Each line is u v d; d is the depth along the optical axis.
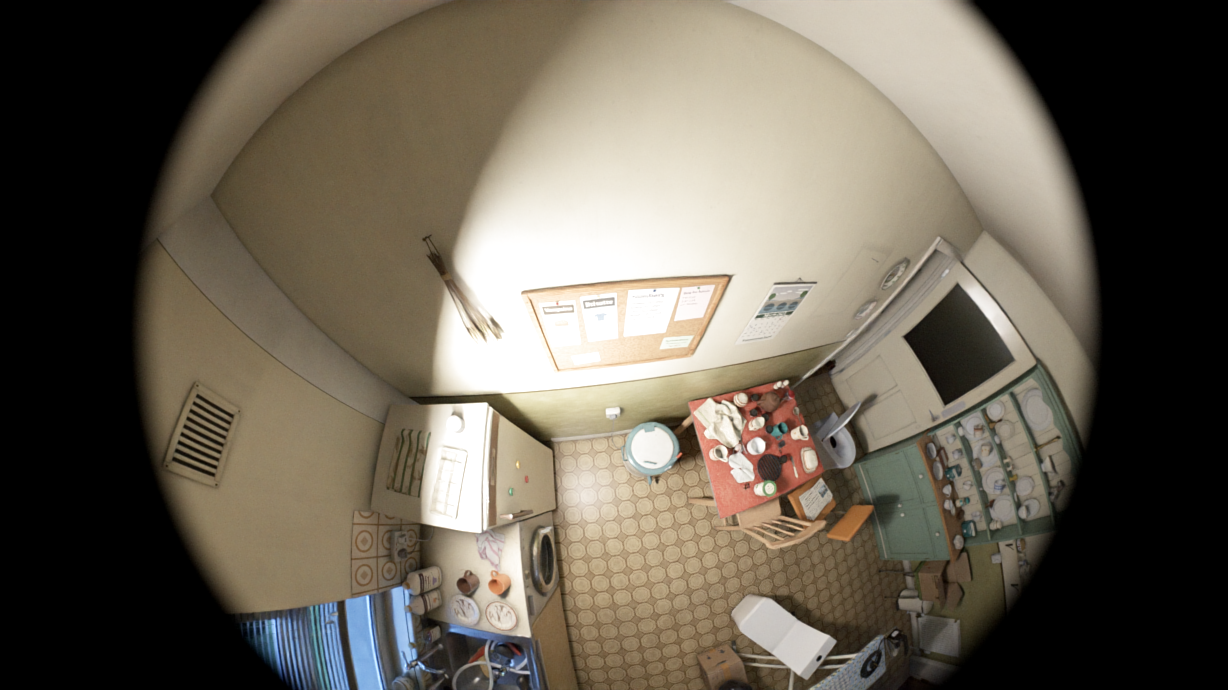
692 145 0.342
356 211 0.288
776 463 1.131
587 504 1.605
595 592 1.142
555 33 0.173
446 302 0.545
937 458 0.756
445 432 0.755
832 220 0.483
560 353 0.805
